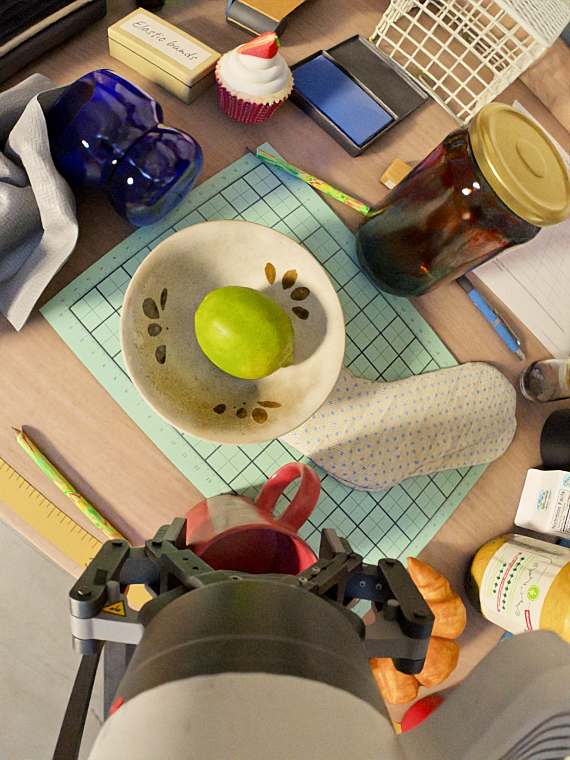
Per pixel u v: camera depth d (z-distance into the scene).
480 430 0.351
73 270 0.300
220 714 0.062
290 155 0.352
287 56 0.363
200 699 0.067
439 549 0.353
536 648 0.069
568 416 0.370
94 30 0.318
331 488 0.330
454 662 0.294
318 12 0.380
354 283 0.351
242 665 0.077
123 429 0.299
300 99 0.348
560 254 0.427
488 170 0.199
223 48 0.347
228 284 0.306
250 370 0.264
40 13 0.261
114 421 0.298
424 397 0.339
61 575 1.064
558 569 0.266
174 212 0.319
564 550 0.286
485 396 0.355
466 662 0.352
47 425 0.286
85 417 0.293
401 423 0.332
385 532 0.338
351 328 0.346
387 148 0.379
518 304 0.400
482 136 0.197
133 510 0.296
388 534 0.339
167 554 0.170
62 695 1.018
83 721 0.440
